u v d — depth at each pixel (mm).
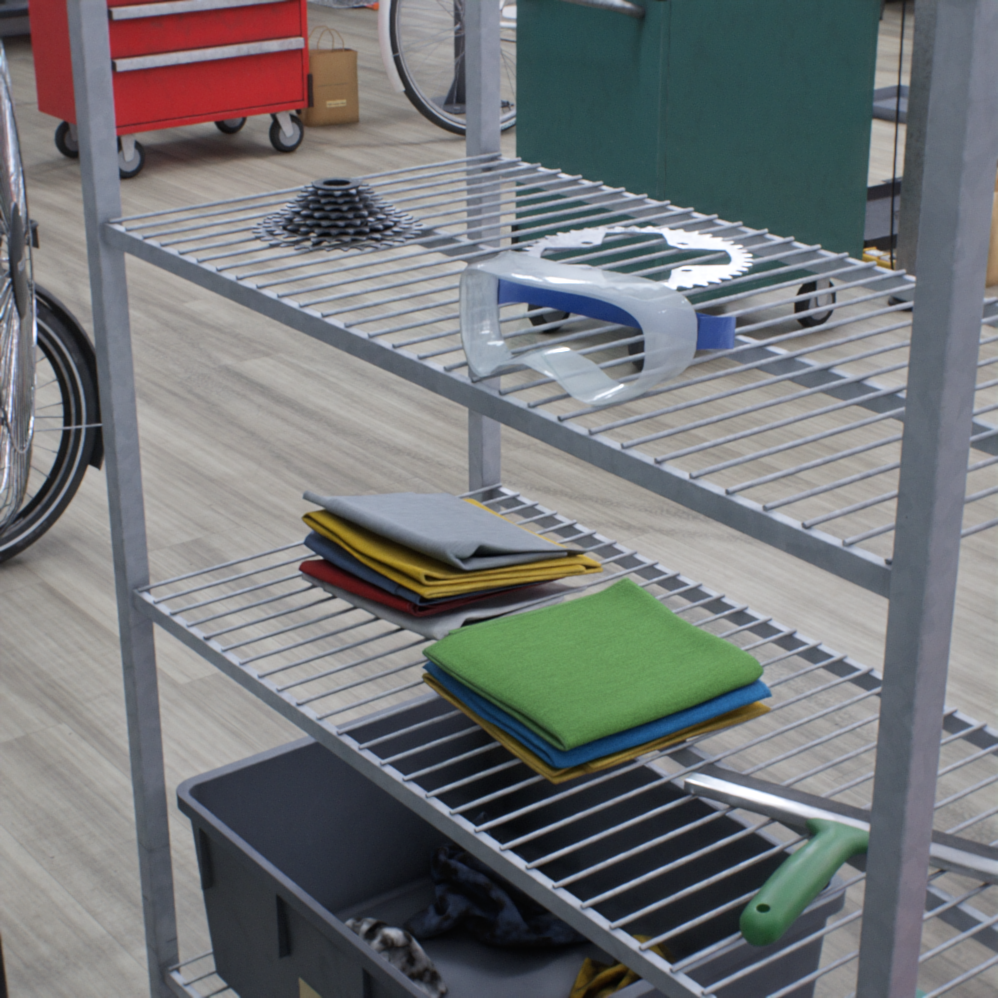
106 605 3139
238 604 3142
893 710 1004
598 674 1501
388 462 3705
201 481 3619
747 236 1563
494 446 1950
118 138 5748
